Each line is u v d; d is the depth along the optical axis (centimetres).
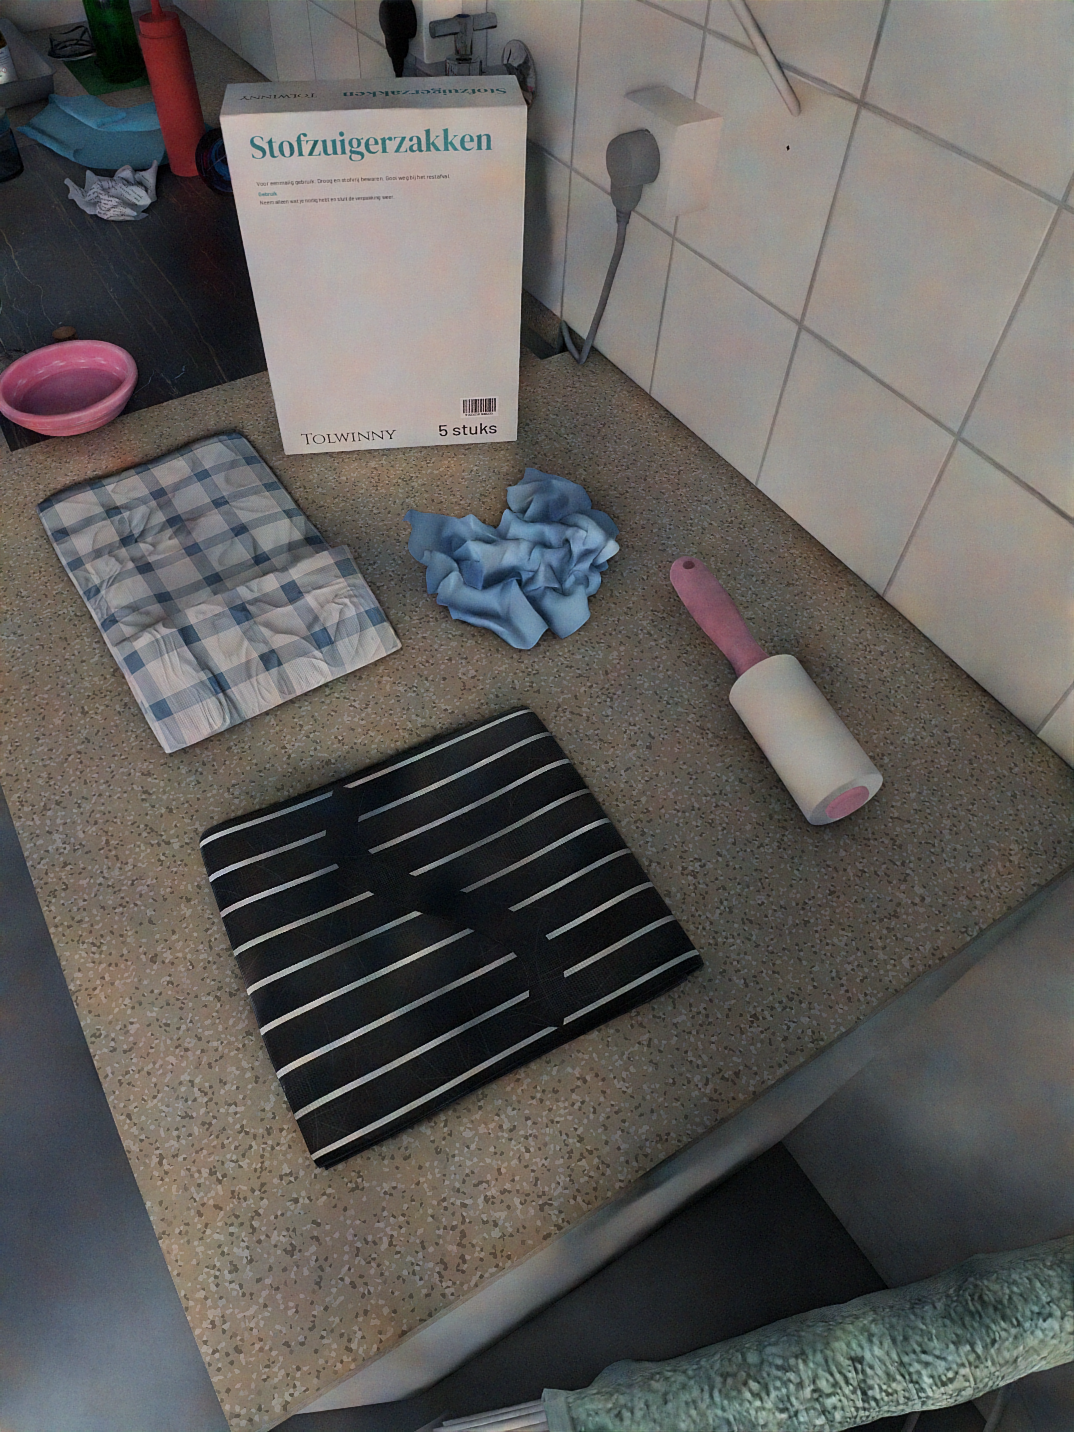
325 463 78.3
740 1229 125.3
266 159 59.8
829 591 70.8
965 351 55.4
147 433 80.3
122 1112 46.6
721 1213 126.5
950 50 48.0
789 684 58.4
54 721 61.3
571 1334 117.2
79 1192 125.3
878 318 60.0
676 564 67.4
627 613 68.8
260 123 58.0
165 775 59.0
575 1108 47.5
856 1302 38.7
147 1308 117.1
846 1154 116.1
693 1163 61.3
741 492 77.6
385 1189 44.9
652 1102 47.8
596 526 68.6
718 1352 31.3
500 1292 53.0
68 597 68.2
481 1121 47.0
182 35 100.5
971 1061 85.4
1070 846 57.8
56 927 52.6
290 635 63.0
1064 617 57.1
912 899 55.3
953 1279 39.4
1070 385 50.5
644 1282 121.1
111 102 127.0
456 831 56.2
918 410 60.3
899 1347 30.1
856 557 71.1
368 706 62.9
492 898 53.6
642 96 65.5
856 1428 111.2
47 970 144.5
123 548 70.2
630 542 73.4
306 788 58.8
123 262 98.4
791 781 56.9
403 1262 43.0
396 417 77.2
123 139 118.4
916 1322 30.8
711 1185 112.2
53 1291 117.7
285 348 70.9
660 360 81.9
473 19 75.3
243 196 61.5
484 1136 46.6
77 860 55.2
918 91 50.6
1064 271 48.1
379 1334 41.1
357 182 61.8
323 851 55.0
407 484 76.9
